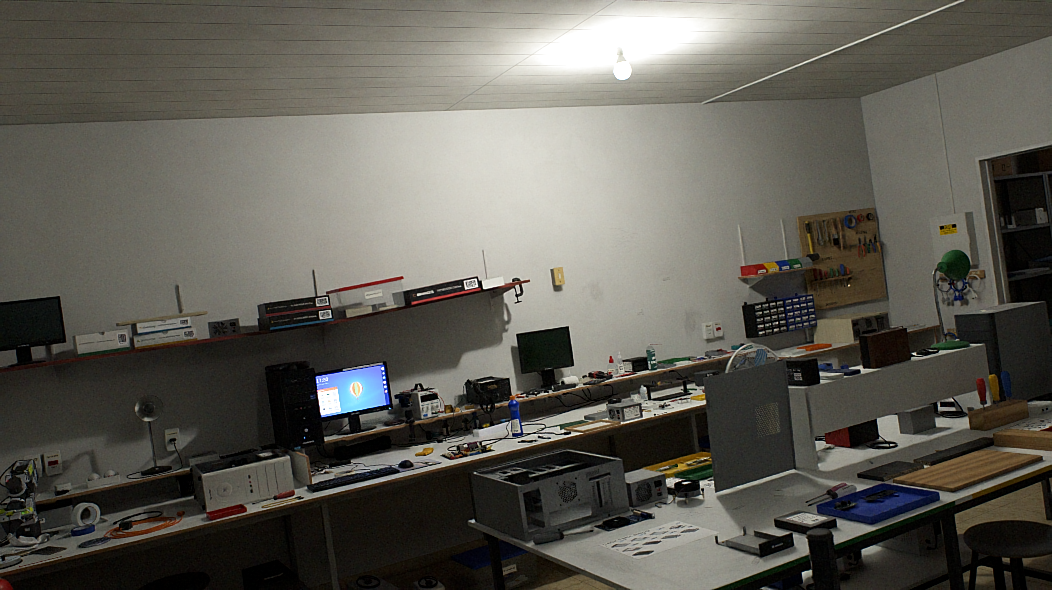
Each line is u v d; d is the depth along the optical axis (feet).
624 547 8.486
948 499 8.550
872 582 11.313
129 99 14.189
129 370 15.314
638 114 20.744
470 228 18.529
